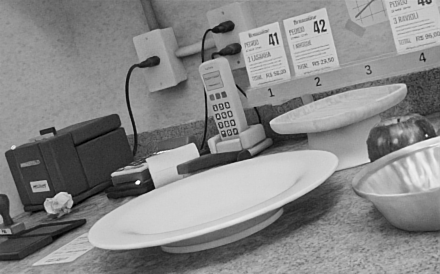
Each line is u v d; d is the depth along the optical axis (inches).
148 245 27.13
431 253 21.50
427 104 42.65
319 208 30.54
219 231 28.77
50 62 60.45
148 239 27.64
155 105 59.82
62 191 49.05
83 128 51.11
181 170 39.18
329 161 31.22
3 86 56.14
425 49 37.63
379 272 21.47
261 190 34.49
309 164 32.23
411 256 21.84
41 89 59.25
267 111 49.45
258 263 25.99
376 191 26.77
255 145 47.51
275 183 33.96
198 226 27.39
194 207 35.32
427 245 22.27
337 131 36.30
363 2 46.68
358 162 35.72
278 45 43.42
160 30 55.03
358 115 34.41
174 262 29.32
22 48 58.22
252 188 35.01
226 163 41.35
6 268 37.03
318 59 41.96
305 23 42.04
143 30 58.13
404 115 30.79
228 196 35.42
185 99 57.82
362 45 47.75
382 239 24.25
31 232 43.65
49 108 59.64
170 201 35.51
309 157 33.52
